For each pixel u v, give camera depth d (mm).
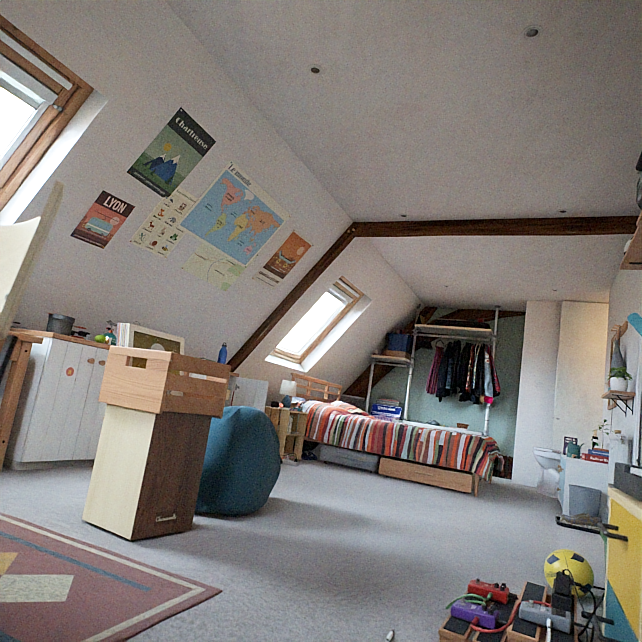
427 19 2281
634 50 2275
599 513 3992
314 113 3153
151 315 3883
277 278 4662
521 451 6311
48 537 1673
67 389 2831
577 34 2235
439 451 4586
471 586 1577
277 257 4433
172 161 3053
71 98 2609
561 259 4992
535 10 2144
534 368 6454
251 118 3224
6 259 875
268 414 4898
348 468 5082
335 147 3523
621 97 2588
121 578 1428
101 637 1093
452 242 4990
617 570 990
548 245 4687
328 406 5343
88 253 3116
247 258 4170
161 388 1809
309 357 6641
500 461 5720
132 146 2820
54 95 2537
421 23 2310
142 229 3259
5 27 2211
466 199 4009
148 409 1820
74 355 2858
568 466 4150
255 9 2380
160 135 2881
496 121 2948
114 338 3236
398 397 7822
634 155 3071
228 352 4996
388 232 4681
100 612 1206
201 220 3540
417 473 4675
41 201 2694
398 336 7478
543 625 1263
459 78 2634
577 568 1868
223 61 2791
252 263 4266
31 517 1878
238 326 4792
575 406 6081
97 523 1863
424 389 7680
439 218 4459
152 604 1293
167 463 1882
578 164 3264
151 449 1815
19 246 855
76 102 2615
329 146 3522
